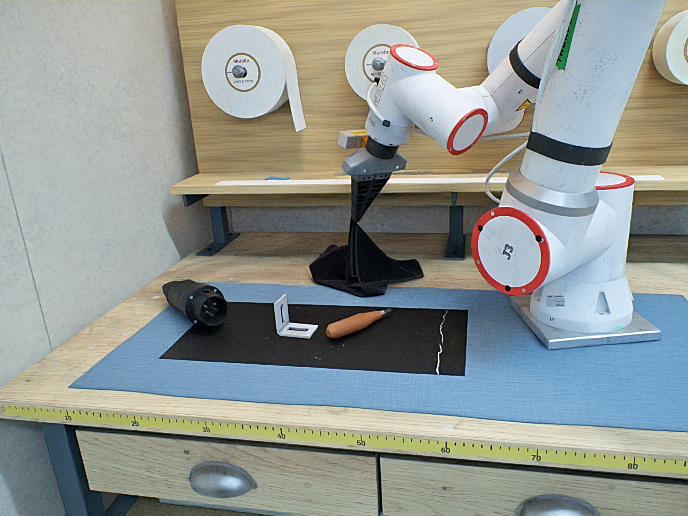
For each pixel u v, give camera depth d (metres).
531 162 0.700
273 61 1.143
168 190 1.303
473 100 0.860
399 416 0.704
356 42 1.113
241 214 1.515
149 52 1.218
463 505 0.745
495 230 0.745
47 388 0.814
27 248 0.897
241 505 0.824
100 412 0.761
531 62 0.823
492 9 1.106
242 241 1.432
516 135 0.938
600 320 0.835
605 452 0.628
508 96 0.870
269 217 1.501
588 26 0.604
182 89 1.356
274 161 1.299
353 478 0.767
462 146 0.874
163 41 1.271
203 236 1.473
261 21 1.202
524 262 0.724
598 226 0.767
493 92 0.881
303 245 1.374
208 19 1.223
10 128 0.860
